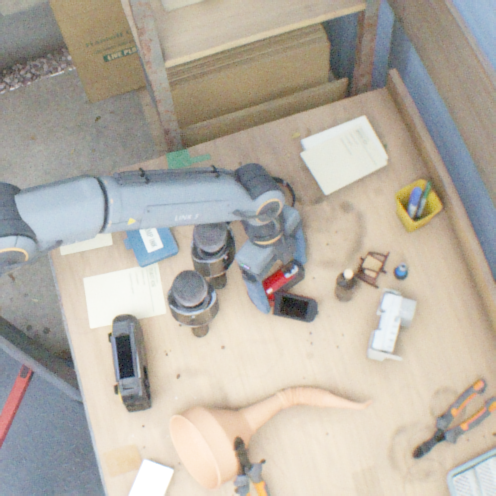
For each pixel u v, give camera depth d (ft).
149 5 4.535
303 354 4.722
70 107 9.474
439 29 4.353
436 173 4.809
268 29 4.963
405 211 4.918
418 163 5.026
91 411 4.907
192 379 4.835
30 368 6.590
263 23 4.991
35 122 9.506
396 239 4.859
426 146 4.855
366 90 5.768
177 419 4.537
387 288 4.748
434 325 4.568
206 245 4.369
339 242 4.953
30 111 9.590
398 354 4.561
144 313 5.084
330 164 5.126
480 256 4.465
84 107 9.426
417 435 4.326
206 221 3.912
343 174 5.074
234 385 4.754
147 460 4.694
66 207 3.565
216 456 4.168
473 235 4.531
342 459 4.396
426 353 4.513
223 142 5.451
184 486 4.573
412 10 4.688
